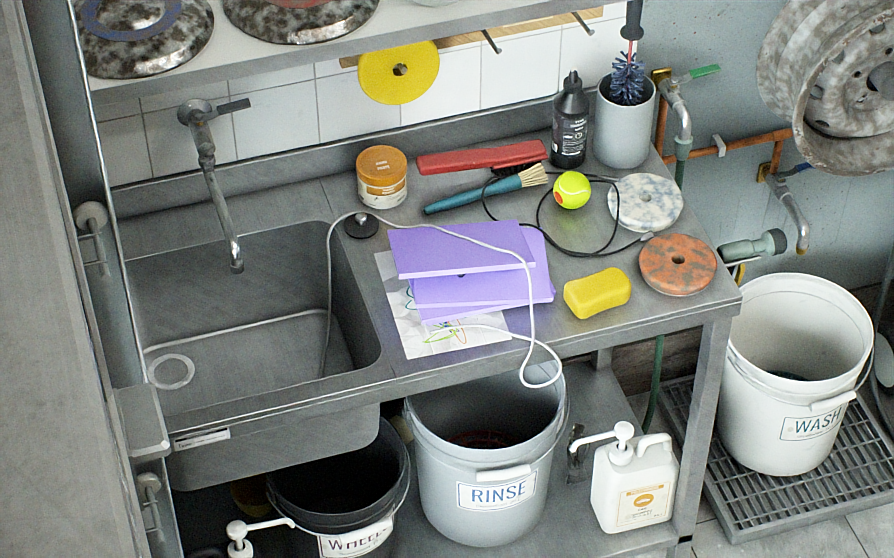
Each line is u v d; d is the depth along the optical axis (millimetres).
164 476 2352
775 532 3590
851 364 3606
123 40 2435
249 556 3117
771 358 3769
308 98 2952
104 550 414
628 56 2962
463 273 2800
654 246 2918
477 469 3168
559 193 2983
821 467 3719
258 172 3025
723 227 3555
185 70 2443
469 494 3236
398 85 2663
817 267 3752
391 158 3003
